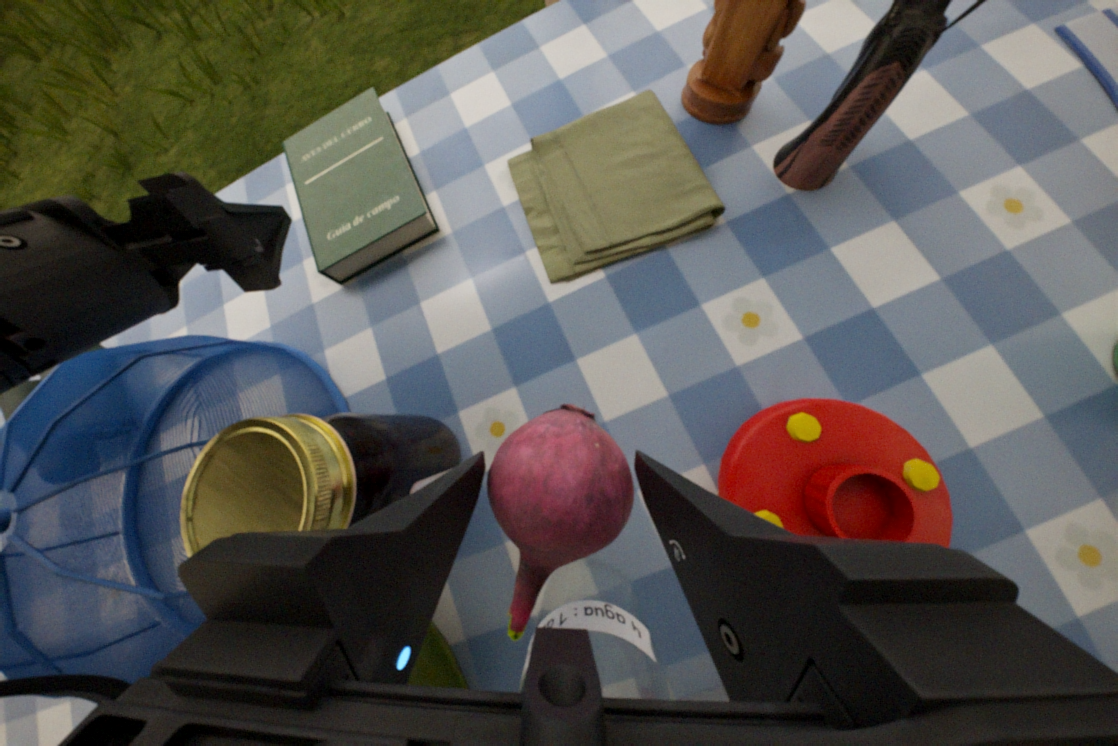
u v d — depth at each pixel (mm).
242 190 327
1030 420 172
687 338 217
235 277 154
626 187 236
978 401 179
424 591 77
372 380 256
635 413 214
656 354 219
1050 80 201
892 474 159
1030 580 159
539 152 254
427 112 298
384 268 274
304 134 287
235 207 149
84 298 112
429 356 250
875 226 207
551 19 292
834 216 213
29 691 112
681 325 219
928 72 218
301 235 299
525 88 282
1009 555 163
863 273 203
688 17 264
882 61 153
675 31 264
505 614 206
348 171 268
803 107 231
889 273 200
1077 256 181
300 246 297
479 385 238
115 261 120
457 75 300
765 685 53
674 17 267
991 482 171
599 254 232
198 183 121
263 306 292
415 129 297
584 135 251
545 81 279
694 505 74
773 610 51
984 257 191
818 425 168
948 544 151
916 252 199
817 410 173
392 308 265
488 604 209
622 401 217
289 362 275
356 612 54
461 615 211
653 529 200
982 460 173
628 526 203
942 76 216
